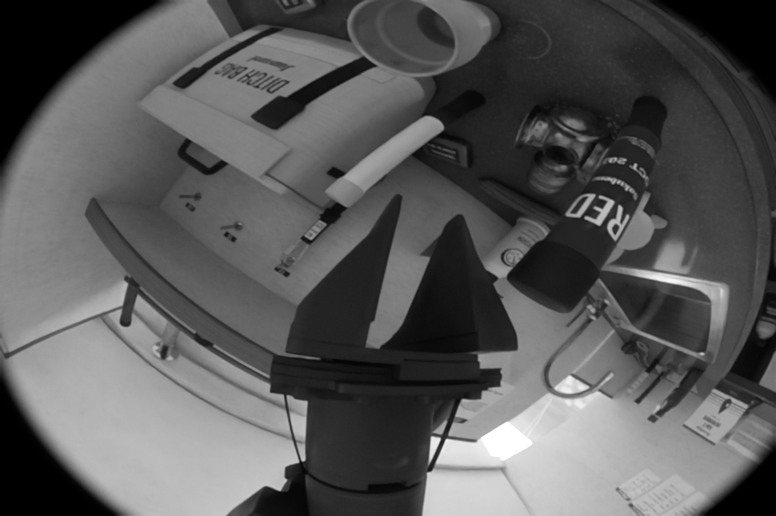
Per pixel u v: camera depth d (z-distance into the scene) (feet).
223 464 1.049
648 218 0.544
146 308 1.958
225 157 0.568
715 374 0.821
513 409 2.380
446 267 0.355
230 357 1.704
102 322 1.304
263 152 0.584
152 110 0.375
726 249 0.386
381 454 0.197
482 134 0.931
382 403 0.239
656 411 1.228
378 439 0.209
